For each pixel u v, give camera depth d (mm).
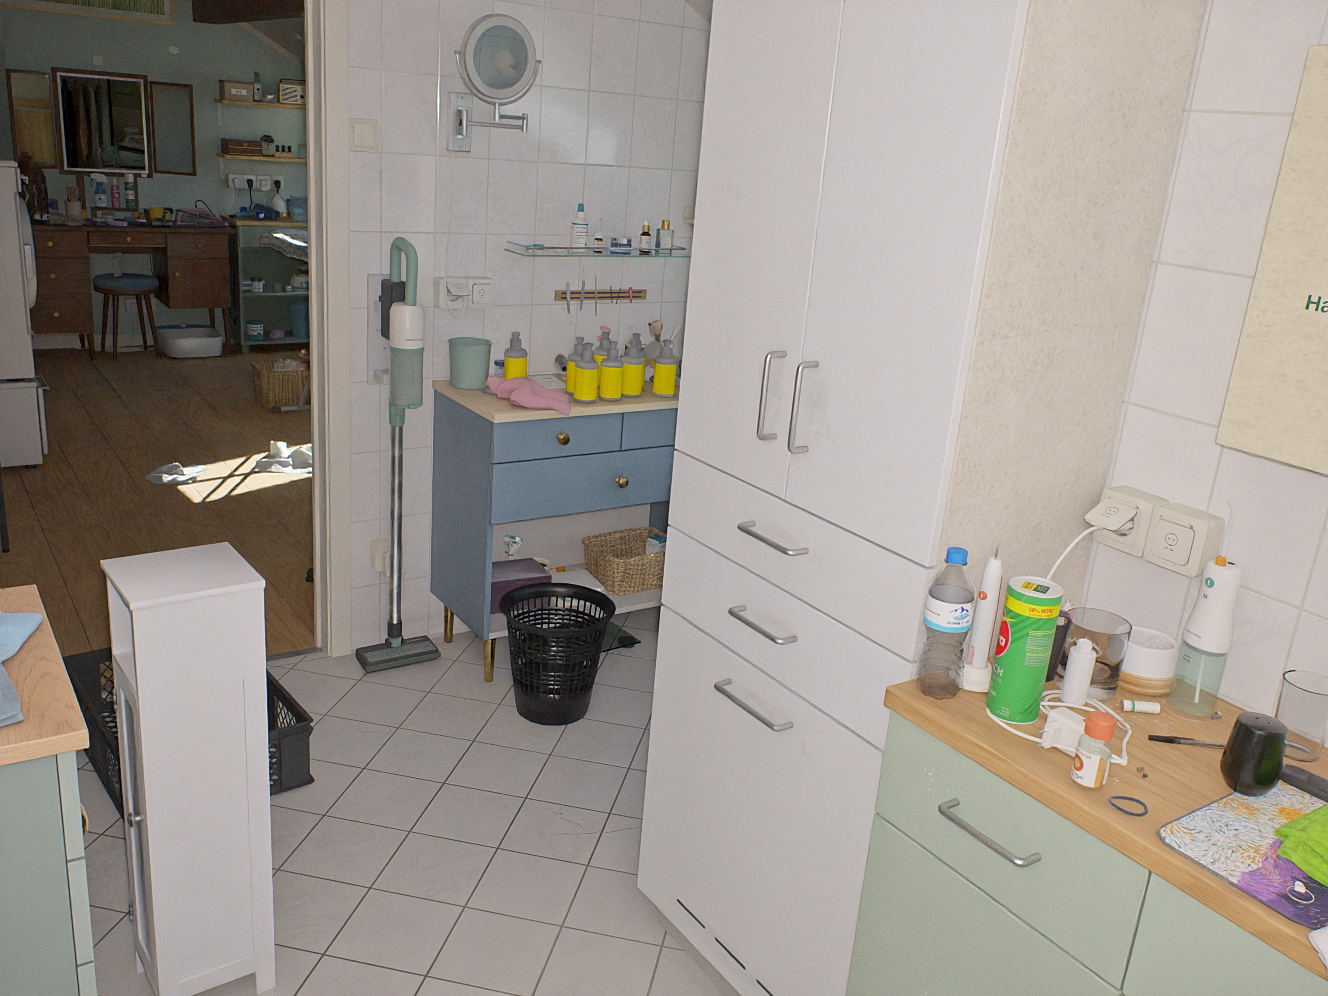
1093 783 1299
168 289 6534
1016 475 1559
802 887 1811
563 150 3228
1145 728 1463
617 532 3620
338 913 2257
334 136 2850
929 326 1464
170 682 1768
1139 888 1238
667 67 3335
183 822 1856
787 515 1741
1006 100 1335
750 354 1772
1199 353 1549
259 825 1938
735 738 1918
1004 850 1347
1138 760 1383
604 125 3277
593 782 2776
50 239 6112
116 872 2320
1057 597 1400
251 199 7009
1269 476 1489
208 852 1900
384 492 3234
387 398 3154
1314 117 1253
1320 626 1456
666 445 3277
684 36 3336
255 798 1918
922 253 1460
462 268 3163
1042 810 1336
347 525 3185
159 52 6545
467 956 2171
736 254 1774
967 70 1370
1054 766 1353
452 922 2258
